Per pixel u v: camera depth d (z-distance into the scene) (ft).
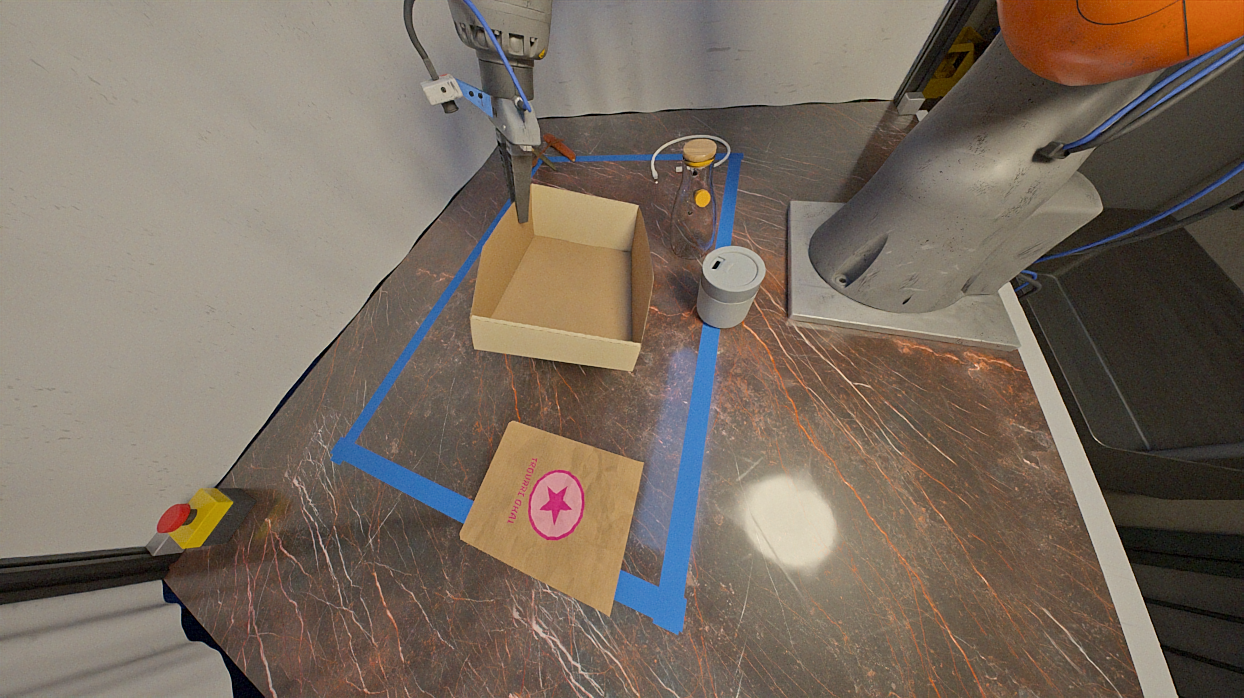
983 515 1.006
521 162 1.153
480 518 1.307
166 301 1.409
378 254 2.322
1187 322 2.278
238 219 1.587
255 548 1.417
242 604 1.289
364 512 1.419
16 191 1.009
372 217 2.231
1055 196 1.030
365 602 1.213
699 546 1.118
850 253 1.406
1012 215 0.988
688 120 2.864
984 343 1.267
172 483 1.492
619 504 1.240
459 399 1.664
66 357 1.172
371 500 1.445
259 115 1.582
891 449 1.165
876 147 2.151
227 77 1.452
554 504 1.285
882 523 1.051
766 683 0.899
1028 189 0.923
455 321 1.996
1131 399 2.542
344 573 1.288
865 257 1.378
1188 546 2.105
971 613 0.890
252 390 1.773
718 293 1.310
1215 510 2.095
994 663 0.827
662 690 0.932
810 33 2.244
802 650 0.922
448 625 1.124
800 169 2.173
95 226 1.181
